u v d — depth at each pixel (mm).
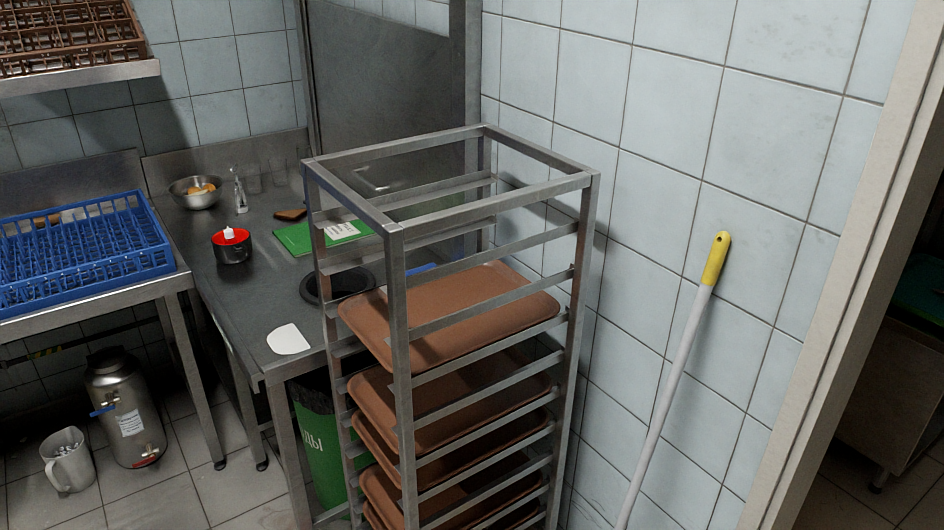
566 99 1313
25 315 1624
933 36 724
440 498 1596
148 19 2088
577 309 1314
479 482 1642
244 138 2439
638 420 1414
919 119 772
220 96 2338
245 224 2135
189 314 2642
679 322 1226
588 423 1582
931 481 2234
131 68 1707
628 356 1381
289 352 1525
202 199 2177
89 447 2340
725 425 1199
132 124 2200
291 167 2601
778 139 945
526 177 1507
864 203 852
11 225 2084
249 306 1700
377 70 1927
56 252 1924
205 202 2192
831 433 1124
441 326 1133
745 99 972
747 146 993
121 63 1680
